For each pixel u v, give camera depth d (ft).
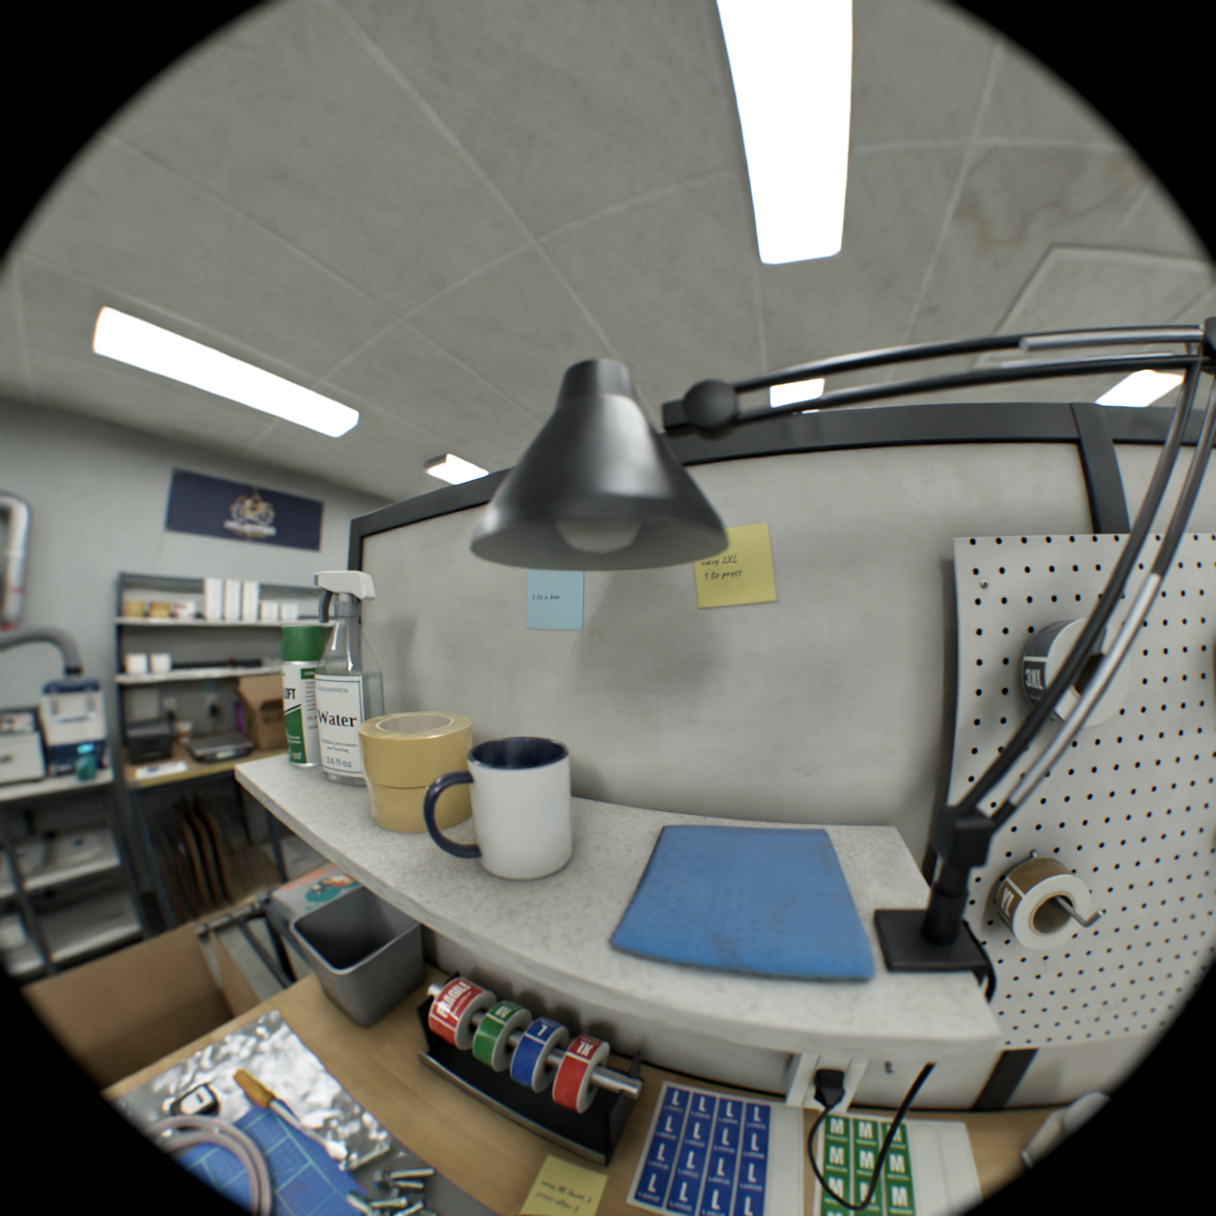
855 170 1.801
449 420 6.189
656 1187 0.595
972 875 0.726
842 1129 0.685
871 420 0.974
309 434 5.822
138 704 4.244
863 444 0.991
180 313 2.438
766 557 1.130
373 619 1.916
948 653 0.894
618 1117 0.792
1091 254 1.552
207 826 4.207
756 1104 0.880
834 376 4.805
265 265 2.344
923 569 0.933
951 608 0.894
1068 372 0.381
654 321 4.041
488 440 7.112
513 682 1.501
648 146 1.883
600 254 3.022
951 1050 0.268
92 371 2.516
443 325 3.858
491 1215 0.477
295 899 2.003
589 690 1.363
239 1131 0.481
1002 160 1.248
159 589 4.720
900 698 0.949
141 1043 0.925
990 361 3.575
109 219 1.146
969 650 0.793
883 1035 0.318
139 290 1.922
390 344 4.019
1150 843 0.472
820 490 1.065
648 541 0.957
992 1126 0.464
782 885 0.696
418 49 1.013
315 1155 0.525
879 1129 0.639
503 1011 1.149
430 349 4.264
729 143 1.795
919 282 2.770
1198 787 0.414
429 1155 0.654
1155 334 0.260
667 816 1.156
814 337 4.039
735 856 0.838
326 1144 0.575
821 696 1.049
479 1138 0.759
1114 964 0.446
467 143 1.757
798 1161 0.611
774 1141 0.709
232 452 5.760
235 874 4.571
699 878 0.762
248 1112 0.577
